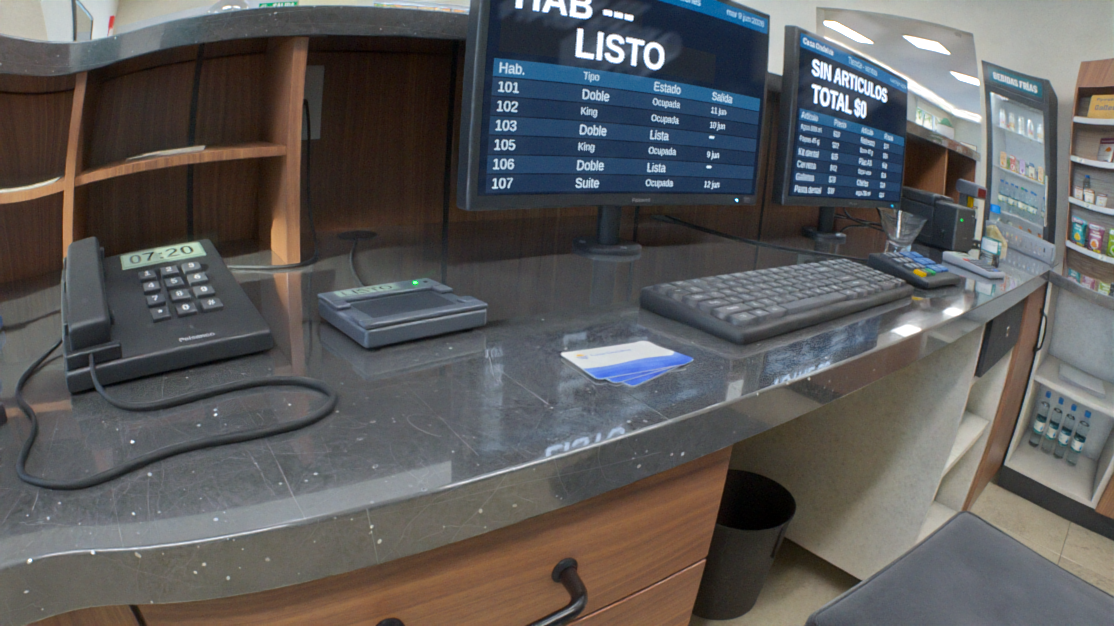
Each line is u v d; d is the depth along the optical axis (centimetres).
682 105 86.6
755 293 66.7
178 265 52.3
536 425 40.1
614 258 88.1
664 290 64.8
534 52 70.9
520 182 75.4
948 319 72.4
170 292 47.1
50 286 59.6
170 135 75.5
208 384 41.0
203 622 26.7
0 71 41.8
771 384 48.8
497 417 40.8
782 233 124.2
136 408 35.0
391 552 31.7
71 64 45.5
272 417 37.8
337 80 88.7
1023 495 162.1
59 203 64.9
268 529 27.2
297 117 69.4
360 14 68.0
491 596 38.5
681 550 49.6
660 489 45.2
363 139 94.3
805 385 51.4
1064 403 173.2
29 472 24.3
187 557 24.7
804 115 103.9
